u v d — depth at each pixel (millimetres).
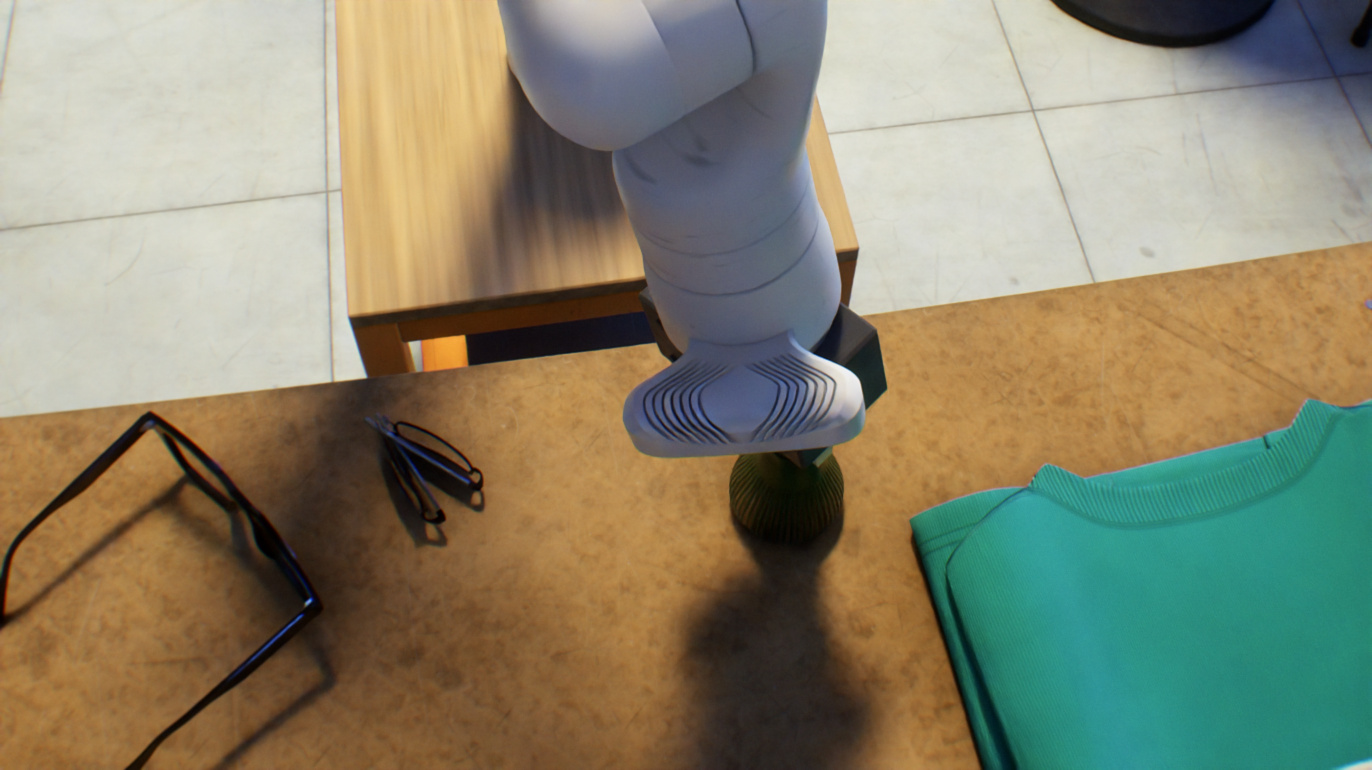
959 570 748
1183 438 830
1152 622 746
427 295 1031
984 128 2012
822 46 514
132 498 773
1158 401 843
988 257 1891
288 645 733
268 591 749
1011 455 819
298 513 776
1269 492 799
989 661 715
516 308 1051
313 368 1747
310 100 1983
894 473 810
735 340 599
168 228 1851
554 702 725
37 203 1861
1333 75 2104
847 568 776
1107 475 803
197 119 1954
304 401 815
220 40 2037
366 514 778
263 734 704
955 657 739
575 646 743
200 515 771
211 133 1942
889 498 801
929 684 741
